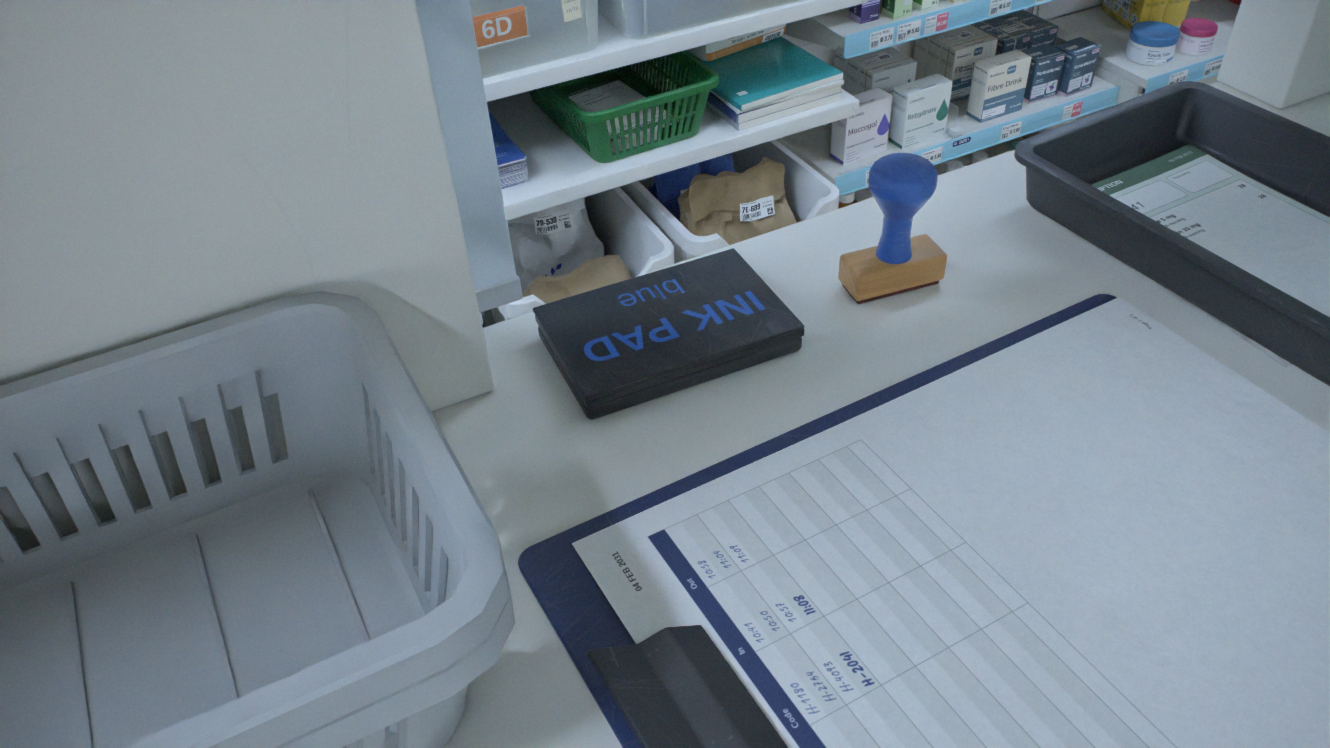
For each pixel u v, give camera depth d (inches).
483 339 18.31
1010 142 101.11
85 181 13.73
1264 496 16.24
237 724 10.30
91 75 13.05
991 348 19.25
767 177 74.91
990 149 100.26
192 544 15.86
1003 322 20.00
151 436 15.41
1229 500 16.21
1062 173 21.44
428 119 15.46
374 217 15.97
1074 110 88.12
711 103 71.08
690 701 13.52
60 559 15.44
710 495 16.74
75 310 14.65
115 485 15.36
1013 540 15.83
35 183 13.47
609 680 13.39
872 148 82.10
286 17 13.72
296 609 14.86
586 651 14.69
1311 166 22.23
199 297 15.40
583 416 18.50
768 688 14.06
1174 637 14.43
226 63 13.70
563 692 14.34
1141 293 20.49
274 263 15.64
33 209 13.64
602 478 17.35
